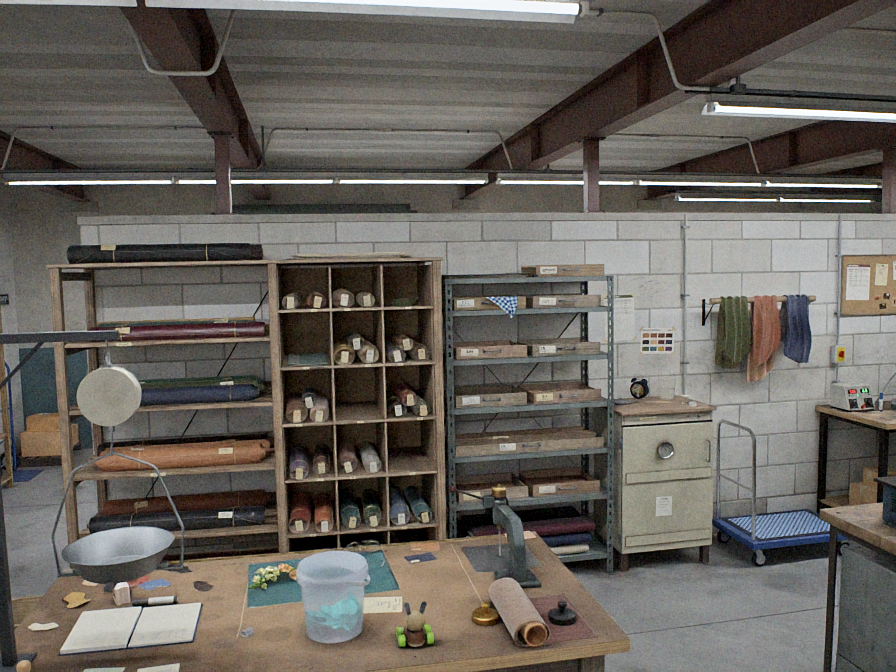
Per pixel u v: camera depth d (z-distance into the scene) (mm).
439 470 3961
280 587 2262
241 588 2260
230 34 3444
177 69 2905
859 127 5384
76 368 7816
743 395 4940
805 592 4028
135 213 7810
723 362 4809
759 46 2769
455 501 4158
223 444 3968
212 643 1915
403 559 2476
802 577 4227
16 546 4945
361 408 4211
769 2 2801
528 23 3379
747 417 4959
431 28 3427
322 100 4819
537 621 1880
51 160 6730
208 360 4274
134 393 1787
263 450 3879
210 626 2011
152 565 1791
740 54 3011
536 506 4722
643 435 4321
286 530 3833
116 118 5172
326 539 4361
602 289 4693
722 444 4938
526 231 4570
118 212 7777
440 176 5907
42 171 5321
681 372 4840
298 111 5118
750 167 6780
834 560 2828
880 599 2640
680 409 4349
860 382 5109
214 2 1954
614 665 3339
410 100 4877
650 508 4367
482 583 2271
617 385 4762
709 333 4857
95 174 5424
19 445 7610
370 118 5412
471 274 4431
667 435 4351
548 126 5470
